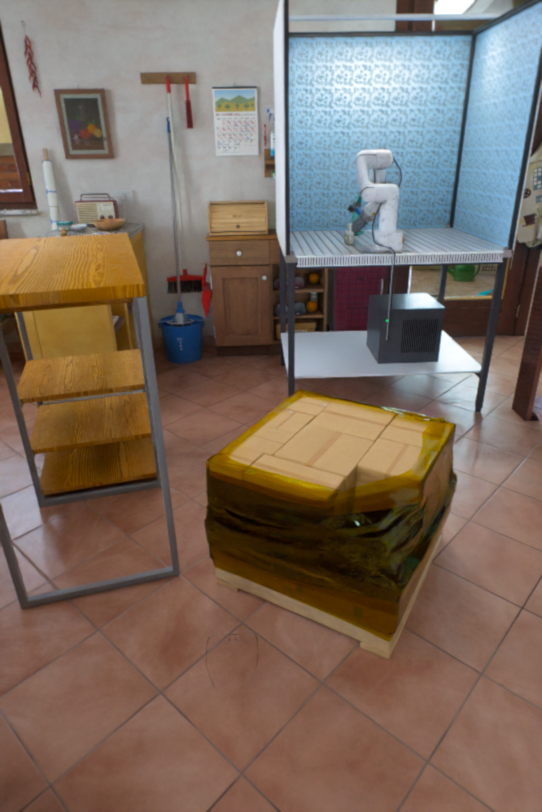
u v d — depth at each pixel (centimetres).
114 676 144.1
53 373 218.2
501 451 248.0
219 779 119.9
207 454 249.8
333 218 317.3
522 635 154.1
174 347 353.0
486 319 392.9
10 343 382.7
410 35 277.9
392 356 288.4
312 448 162.5
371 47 280.8
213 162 339.2
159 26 306.9
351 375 276.7
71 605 167.1
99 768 122.5
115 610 165.0
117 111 324.2
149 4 302.2
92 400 246.2
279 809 114.2
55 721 132.9
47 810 114.8
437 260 245.6
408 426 175.1
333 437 168.4
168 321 353.3
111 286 134.1
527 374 270.6
